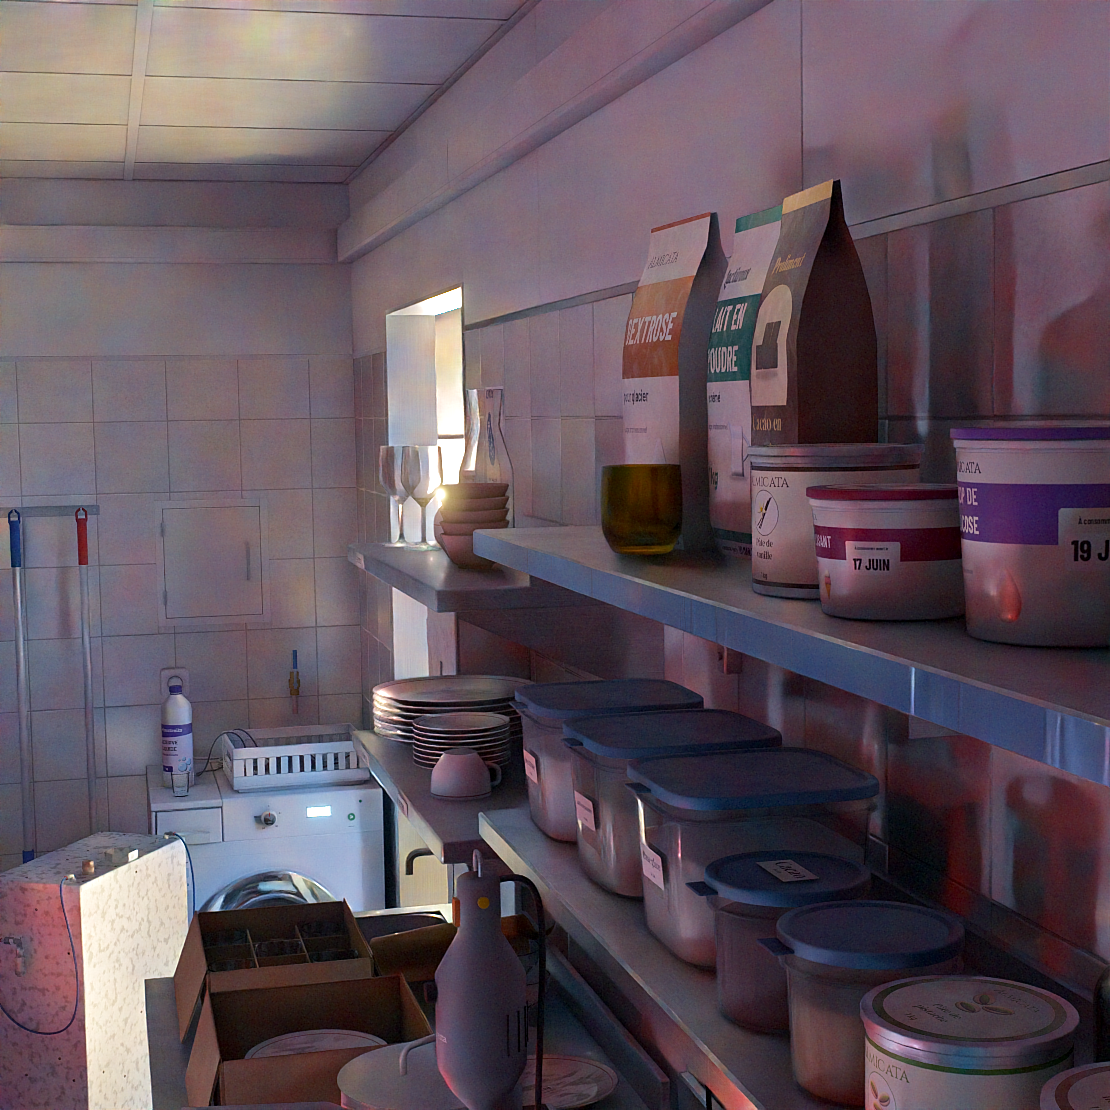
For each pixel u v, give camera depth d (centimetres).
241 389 504.9
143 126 400.9
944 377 152.9
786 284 145.7
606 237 252.7
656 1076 233.1
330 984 253.7
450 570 244.4
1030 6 136.7
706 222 172.1
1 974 388.3
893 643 103.1
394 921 345.1
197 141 425.8
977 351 147.0
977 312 146.7
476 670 306.2
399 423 451.3
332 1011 254.0
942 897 157.0
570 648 229.7
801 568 127.1
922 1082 103.0
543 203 287.6
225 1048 250.6
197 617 506.5
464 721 267.6
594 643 230.4
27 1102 389.0
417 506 454.1
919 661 95.7
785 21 184.8
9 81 346.3
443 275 373.2
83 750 501.8
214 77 345.4
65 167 466.3
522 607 221.7
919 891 161.5
